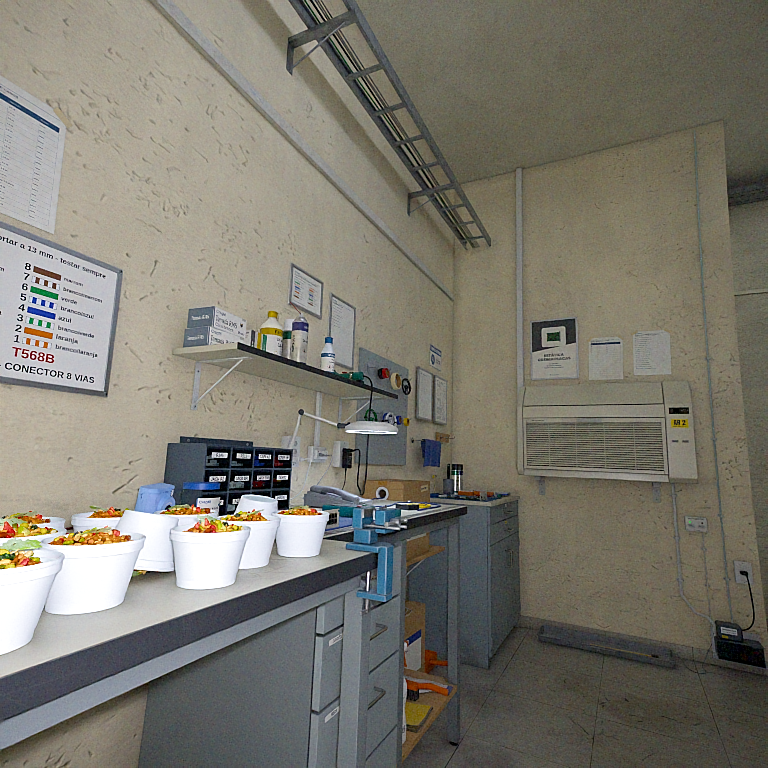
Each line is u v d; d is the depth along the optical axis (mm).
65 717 463
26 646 449
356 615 951
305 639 1102
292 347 1673
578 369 3426
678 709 2308
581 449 3139
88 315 1222
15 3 1134
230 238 1689
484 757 1849
